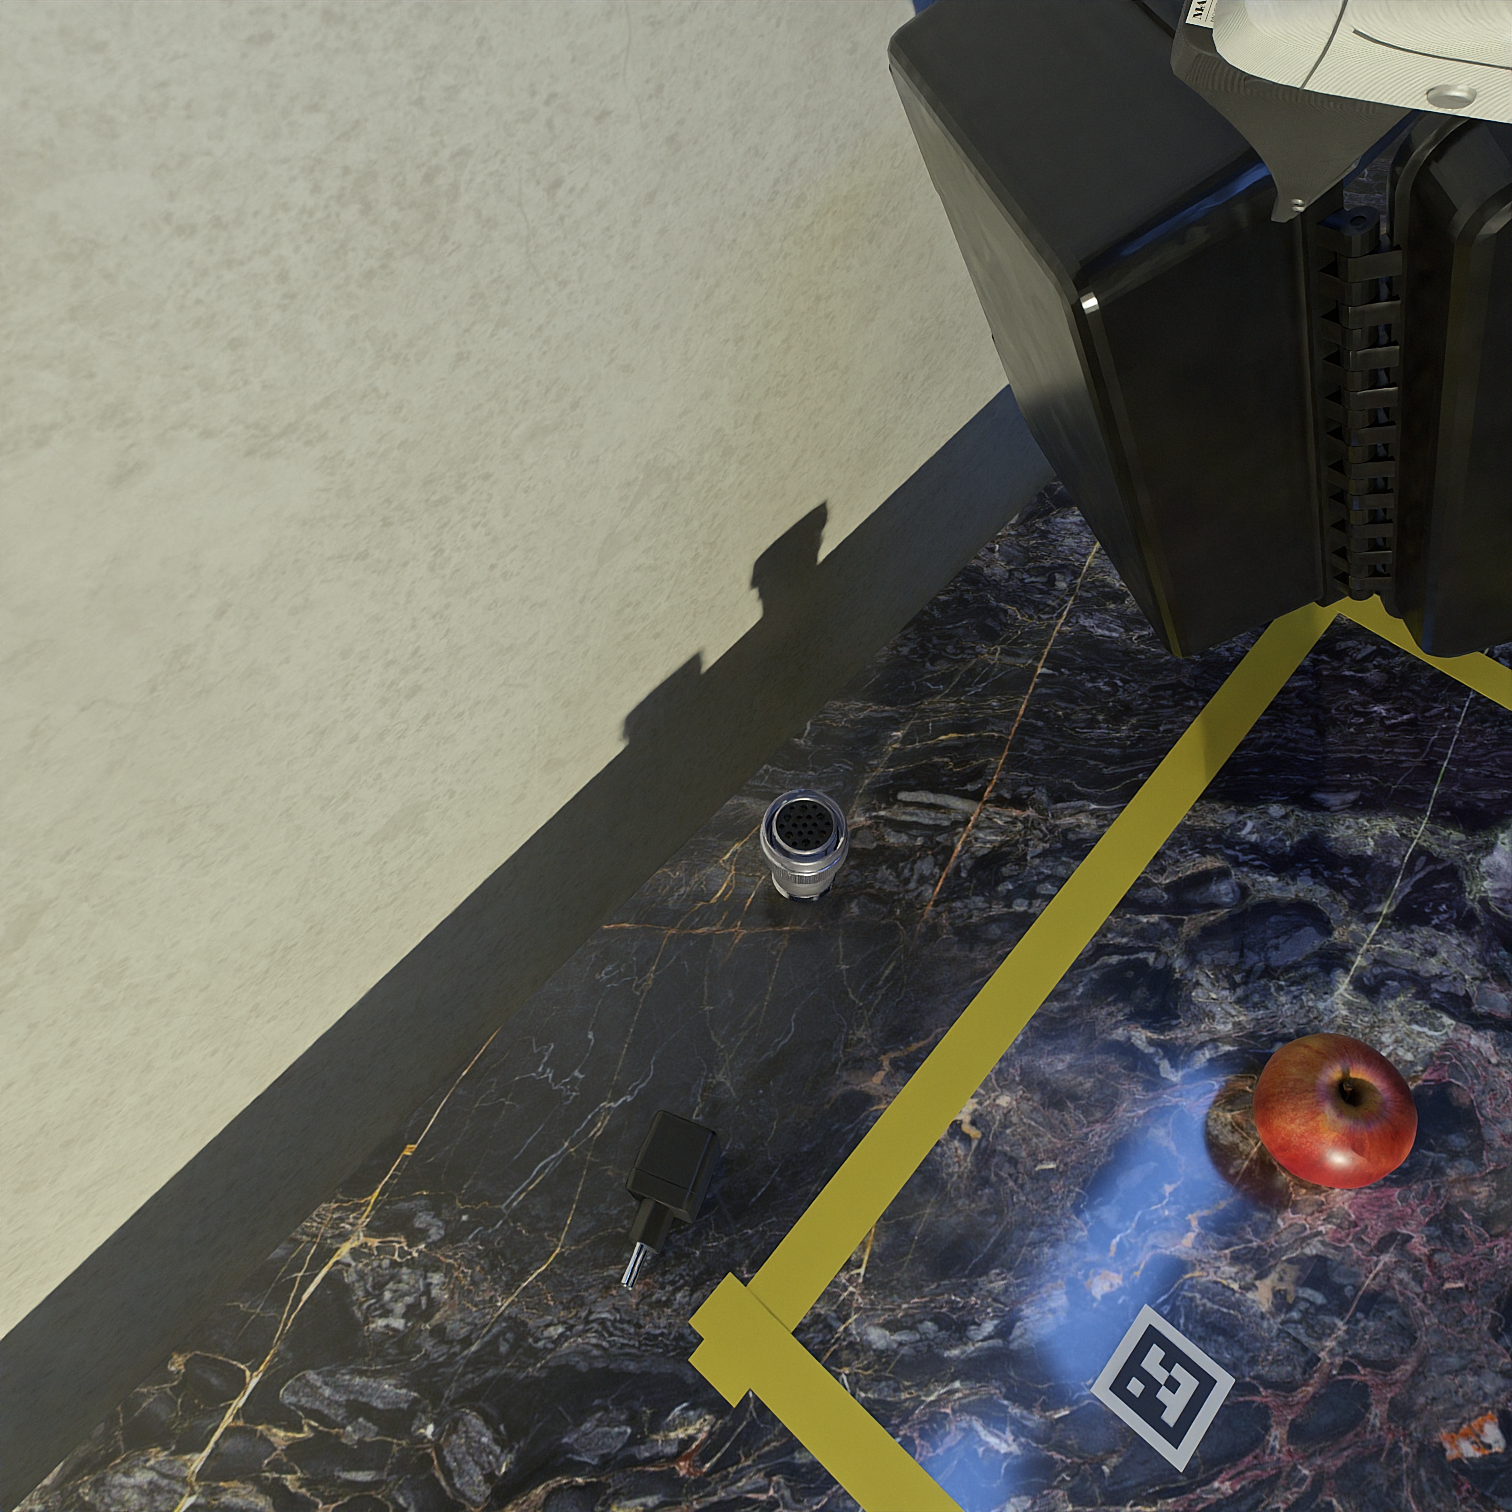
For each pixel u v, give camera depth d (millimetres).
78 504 313
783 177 477
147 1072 489
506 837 623
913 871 615
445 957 649
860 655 922
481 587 476
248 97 285
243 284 314
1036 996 577
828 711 670
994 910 602
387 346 365
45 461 298
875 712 669
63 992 419
